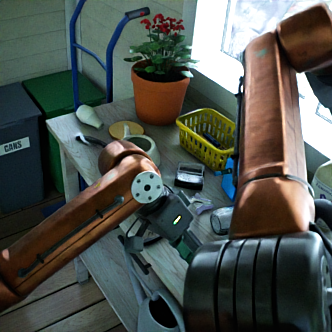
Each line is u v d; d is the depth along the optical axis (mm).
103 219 524
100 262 1579
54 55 2161
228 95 1261
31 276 504
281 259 246
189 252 767
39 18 1977
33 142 1890
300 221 301
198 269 271
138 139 1096
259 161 371
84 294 1720
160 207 638
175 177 1034
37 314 1612
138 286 1359
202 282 262
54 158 2049
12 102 1867
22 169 1947
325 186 881
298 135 413
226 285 252
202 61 1334
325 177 874
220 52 1311
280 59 449
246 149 394
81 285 1756
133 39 1652
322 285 240
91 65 2119
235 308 245
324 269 260
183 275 821
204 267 270
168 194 655
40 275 510
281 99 404
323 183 882
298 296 226
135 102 1266
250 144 393
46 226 526
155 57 1131
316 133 1025
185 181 1025
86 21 2003
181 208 643
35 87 2002
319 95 543
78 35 2137
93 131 1216
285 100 412
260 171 354
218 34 1285
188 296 261
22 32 1963
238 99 473
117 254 1620
